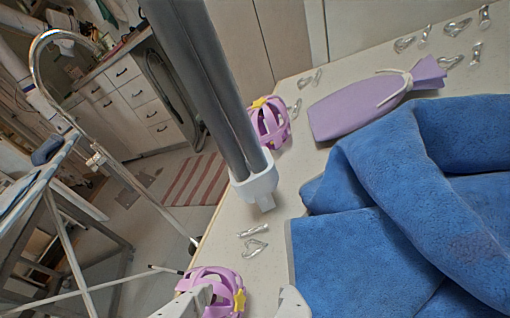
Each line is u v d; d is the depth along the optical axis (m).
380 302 0.115
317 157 0.200
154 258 1.760
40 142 3.323
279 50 1.364
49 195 0.996
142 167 2.773
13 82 2.288
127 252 1.815
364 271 0.126
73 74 2.418
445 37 0.197
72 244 2.563
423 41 0.199
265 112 0.197
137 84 1.928
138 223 2.146
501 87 0.151
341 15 0.231
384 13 0.219
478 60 0.163
